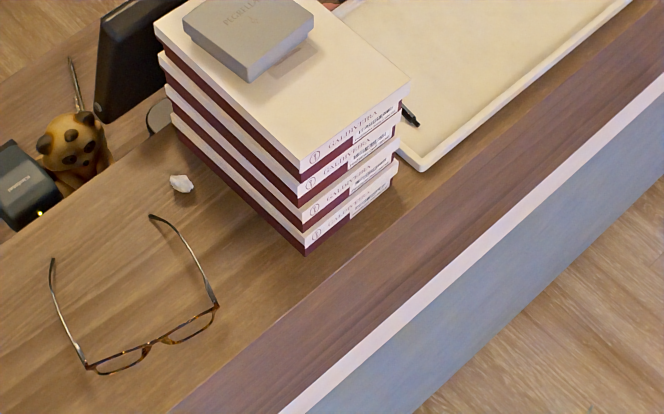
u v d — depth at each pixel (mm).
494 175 1210
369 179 997
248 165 956
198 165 1059
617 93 1382
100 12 2650
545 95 1114
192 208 1032
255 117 869
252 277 992
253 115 870
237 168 994
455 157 1069
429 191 1046
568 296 2234
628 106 1498
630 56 1305
